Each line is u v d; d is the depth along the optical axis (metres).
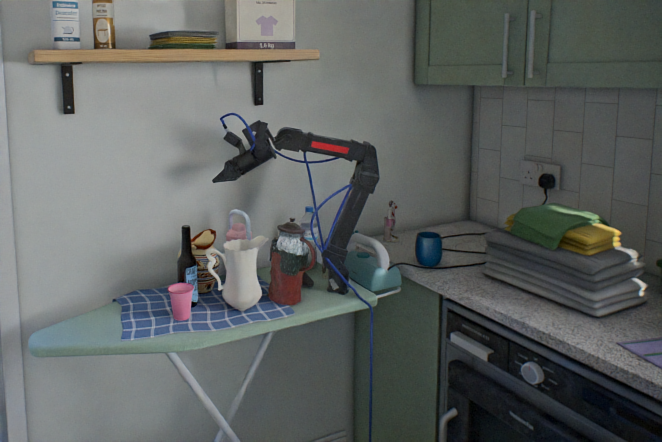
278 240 1.468
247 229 1.577
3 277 1.443
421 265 1.670
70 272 1.530
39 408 1.533
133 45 1.539
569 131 1.766
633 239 1.609
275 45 1.562
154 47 1.458
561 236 1.374
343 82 1.852
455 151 2.104
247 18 1.521
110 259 1.575
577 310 1.346
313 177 1.841
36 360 1.516
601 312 1.300
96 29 1.379
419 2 1.919
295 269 1.448
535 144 1.880
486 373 1.441
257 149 1.514
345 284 1.538
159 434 1.698
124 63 1.534
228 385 1.784
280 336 1.851
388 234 1.900
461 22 1.763
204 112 1.651
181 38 1.401
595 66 1.377
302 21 1.761
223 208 1.711
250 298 1.409
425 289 1.629
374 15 1.878
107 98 1.524
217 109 1.667
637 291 1.358
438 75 1.860
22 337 1.493
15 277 1.456
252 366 1.607
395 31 1.923
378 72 1.910
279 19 1.558
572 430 1.210
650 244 1.568
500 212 2.029
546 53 1.496
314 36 1.786
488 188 2.071
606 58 1.357
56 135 1.476
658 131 1.531
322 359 1.936
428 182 2.062
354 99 1.879
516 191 1.961
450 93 2.062
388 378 1.815
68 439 1.577
